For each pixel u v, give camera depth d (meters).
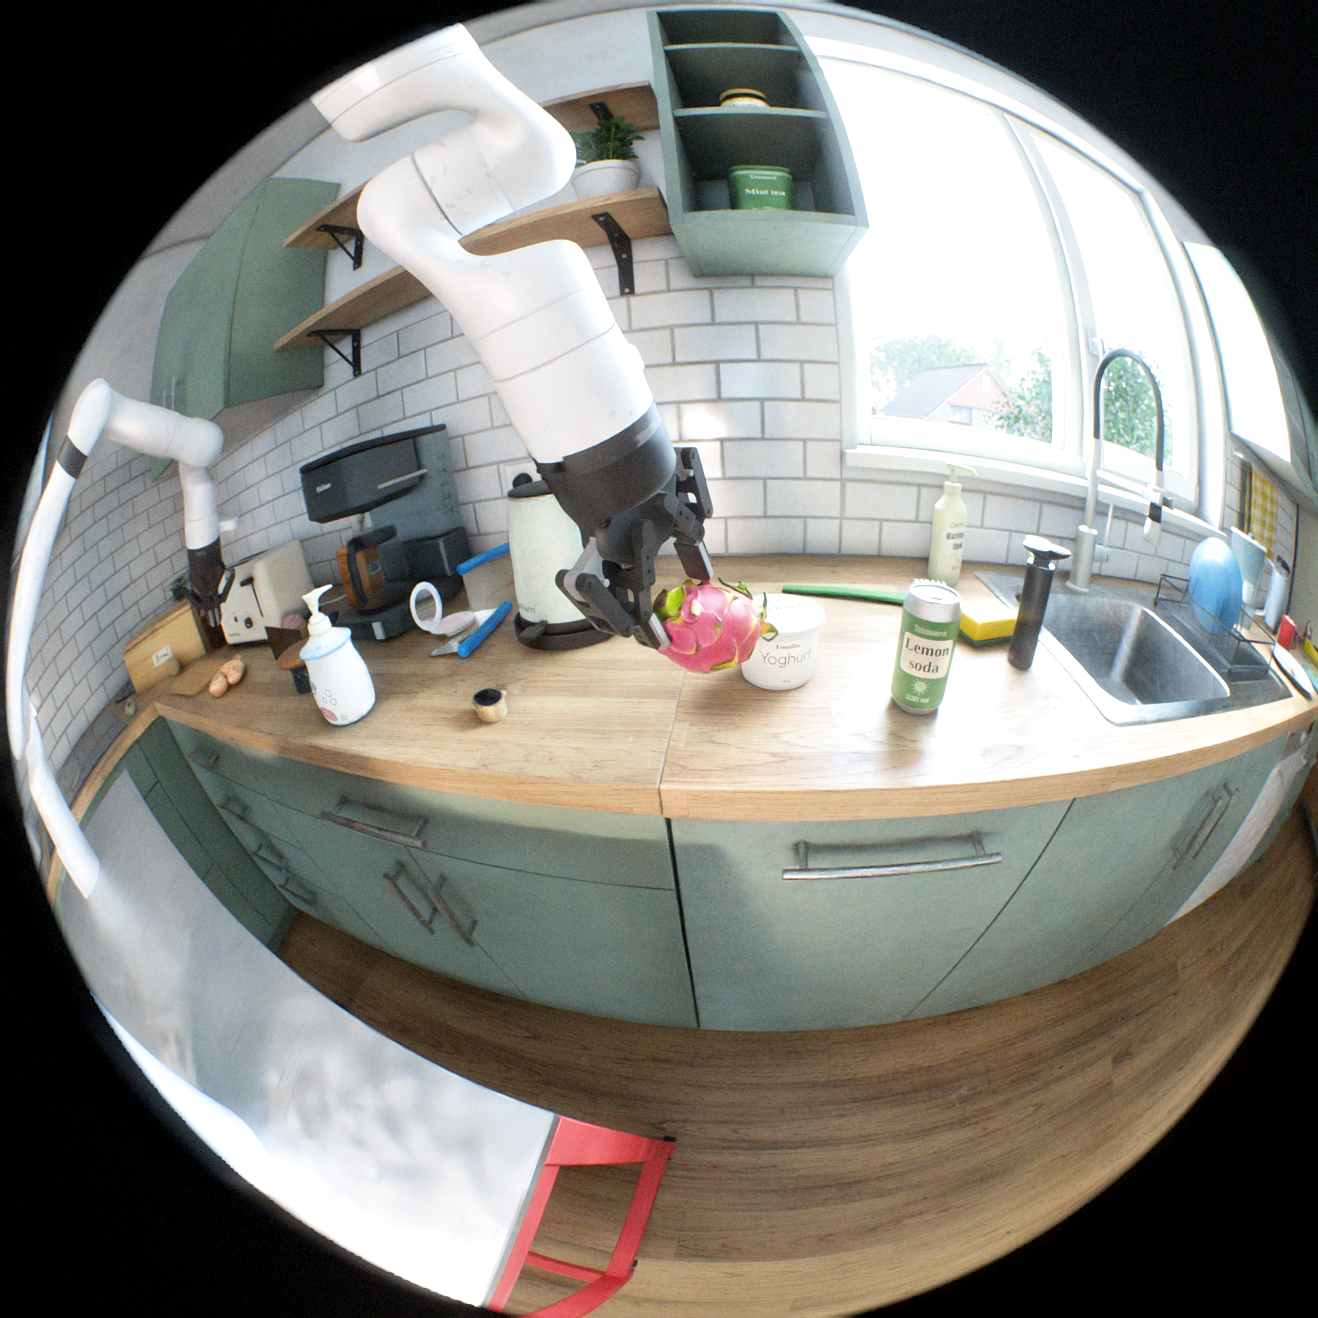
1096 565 0.782
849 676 0.525
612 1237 0.345
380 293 0.555
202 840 0.703
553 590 0.596
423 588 0.704
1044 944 0.562
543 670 0.584
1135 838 0.410
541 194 0.127
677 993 0.696
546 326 0.166
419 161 0.079
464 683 0.569
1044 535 0.785
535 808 0.465
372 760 0.450
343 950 0.996
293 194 0.295
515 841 0.503
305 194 0.336
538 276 0.148
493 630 0.701
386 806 0.521
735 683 0.531
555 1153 0.145
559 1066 0.796
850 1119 0.615
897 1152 0.493
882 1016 0.728
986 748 0.395
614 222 0.515
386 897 0.694
